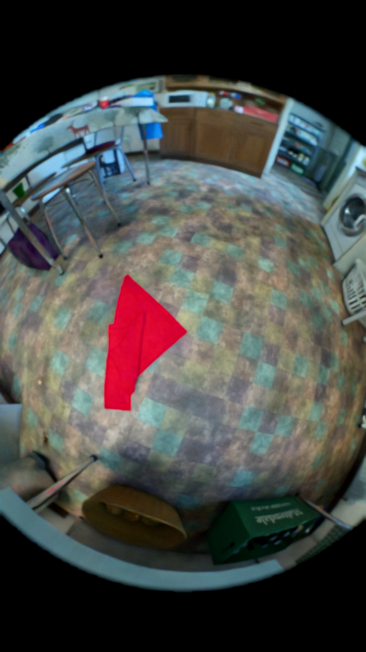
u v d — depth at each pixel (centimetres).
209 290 65.8
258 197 95.6
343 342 63.0
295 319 64.5
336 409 52.7
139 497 36.3
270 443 49.5
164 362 57.2
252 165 99.1
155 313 61.6
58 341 56.9
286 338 61.7
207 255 71.1
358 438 45.4
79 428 48.0
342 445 45.8
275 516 25.5
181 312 62.6
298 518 19.2
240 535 20.0
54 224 80.2
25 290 63.4
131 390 53.3
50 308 60.9
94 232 74.9
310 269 74.8
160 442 49.1
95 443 46.9
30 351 54.5
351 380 57.0
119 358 55.5
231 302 64.8
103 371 55.1
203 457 48.0
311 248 81.5
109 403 50.1
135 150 127.2
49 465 39.5
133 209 81.3
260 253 74.1
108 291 64.0
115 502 28.4
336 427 49.8
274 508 31.4
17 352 53.6
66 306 61.4
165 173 102.2
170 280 66.3
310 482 40.8
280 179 127.7
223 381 56.2
